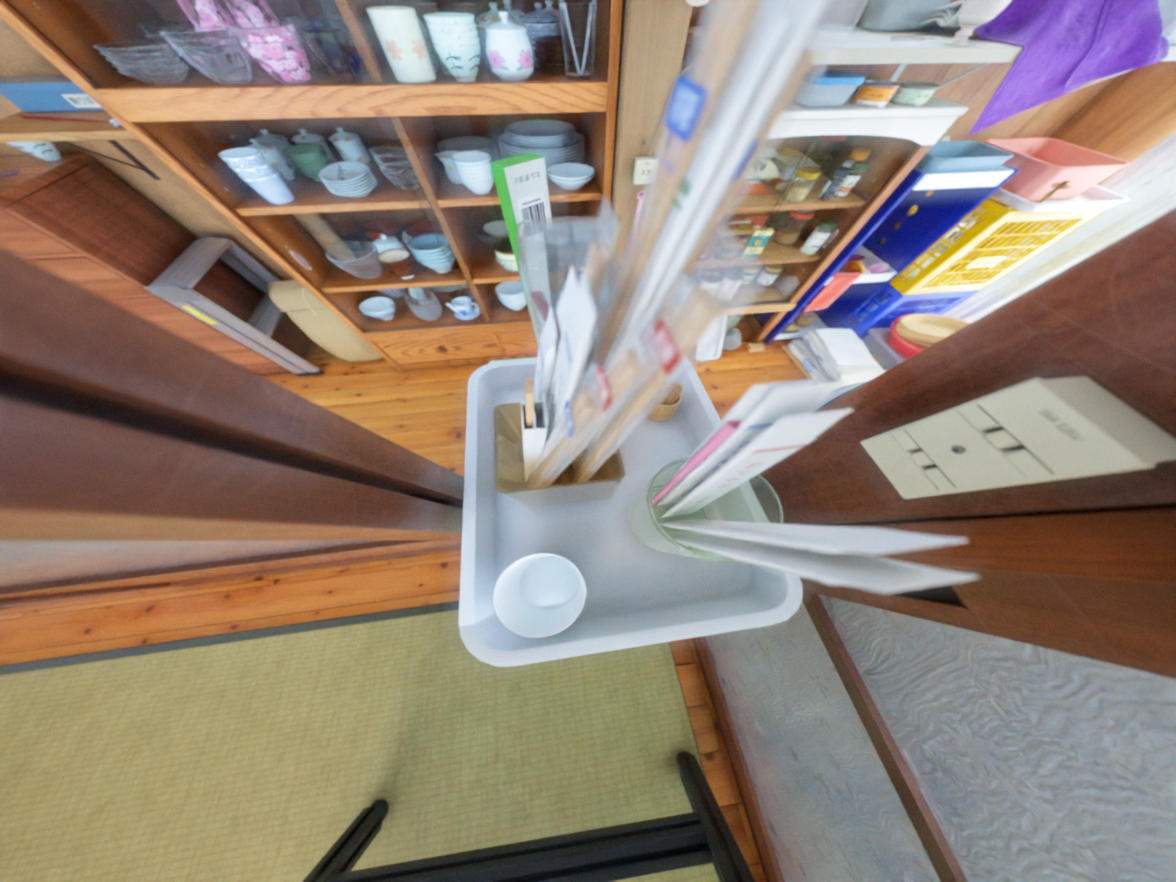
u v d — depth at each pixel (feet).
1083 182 2.895
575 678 2.679
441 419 4.163
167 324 3.473
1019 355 0.482
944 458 0.539
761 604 0.795
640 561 0.958
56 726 2.483
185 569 1.204
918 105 2.254
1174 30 1.978
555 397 0.604
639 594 0.908
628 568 0.947
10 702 2.560
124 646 2.773
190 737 2.456
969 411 0.494
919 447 0.578
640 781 2.347
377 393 4.400
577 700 2.599
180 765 2.371
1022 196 2.983
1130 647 0.467
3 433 0.210
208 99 1.815
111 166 2.921
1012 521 0.515
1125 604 0.465
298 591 3.025
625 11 1.704
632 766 2.390
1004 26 2.043
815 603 1.161
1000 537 0.533
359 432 0.557
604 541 0.990
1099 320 0.407
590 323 0.331
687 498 0.736
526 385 0.512
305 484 0.435
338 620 2.895
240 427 0.357
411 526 0.678
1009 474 0.461
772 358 4.861
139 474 0.272
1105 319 0.402
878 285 4.058
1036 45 1.940
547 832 2.206
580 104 2.038
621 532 1.006
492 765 2.386
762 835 2.049
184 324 3.502
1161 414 0.376
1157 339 0.370
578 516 1.034
